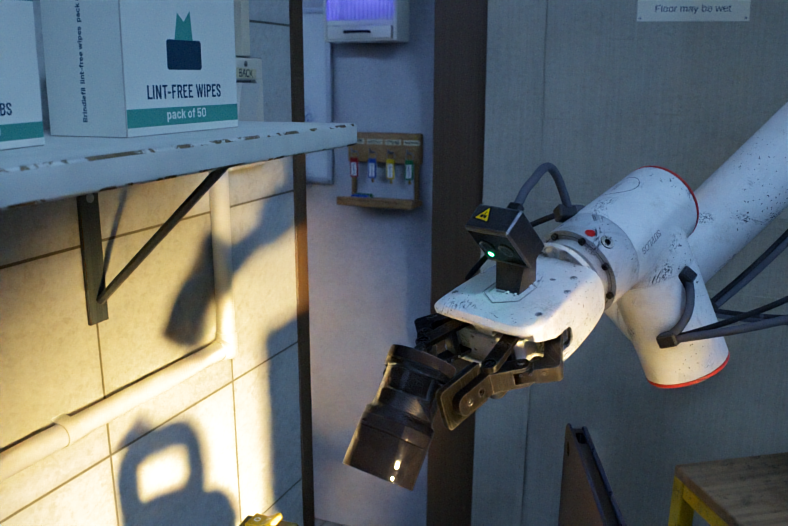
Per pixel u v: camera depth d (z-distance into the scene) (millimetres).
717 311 740
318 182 2120
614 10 1520
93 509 690
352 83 2030
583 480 561
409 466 502
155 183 726
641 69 1524
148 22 491
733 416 1597
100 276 665
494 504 1894
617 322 757
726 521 919
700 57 1472
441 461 1977
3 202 326
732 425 1602
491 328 554
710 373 679
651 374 705
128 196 694
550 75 1605
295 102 943
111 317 689
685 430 1648
